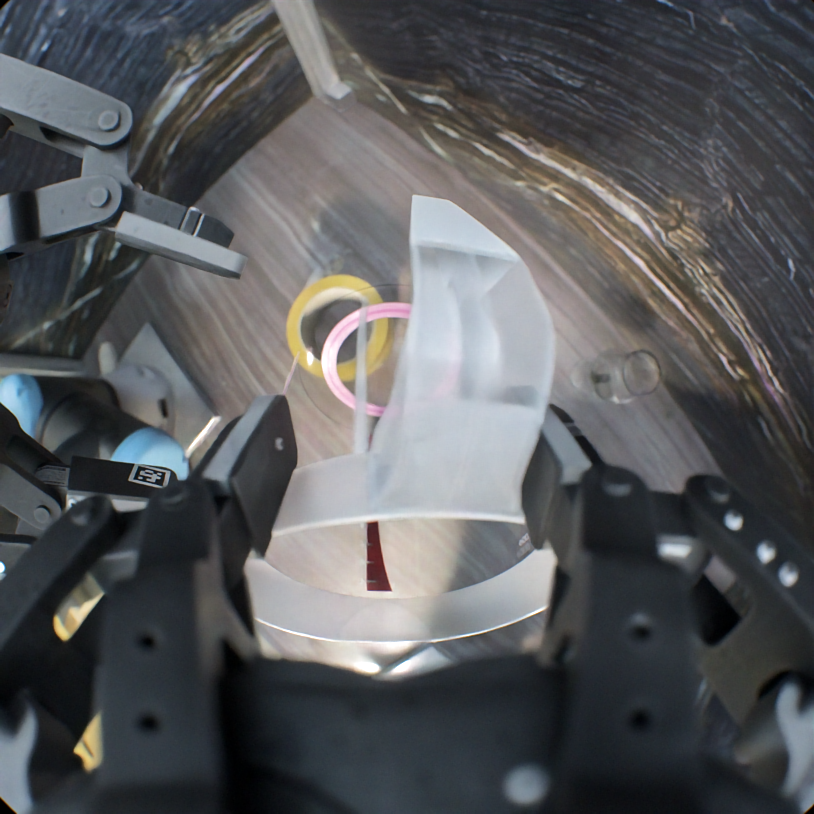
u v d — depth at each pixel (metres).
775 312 0.165
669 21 0.084
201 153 0.361
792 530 0.271
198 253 0.081
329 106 0.407
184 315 0.426
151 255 0.431
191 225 0.080
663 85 0.121
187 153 0.345
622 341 0.382
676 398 0.369
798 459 0.216
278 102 0.377
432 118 0.328
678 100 0.121
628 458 0.384
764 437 0.251
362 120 0.404
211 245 0.083
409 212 0.400
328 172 0.408
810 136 0.072
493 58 0.195
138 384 0.366
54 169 0.216
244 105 0.344
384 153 0.402
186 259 0.080
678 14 0.078
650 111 0.143
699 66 0.094
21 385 0.213
